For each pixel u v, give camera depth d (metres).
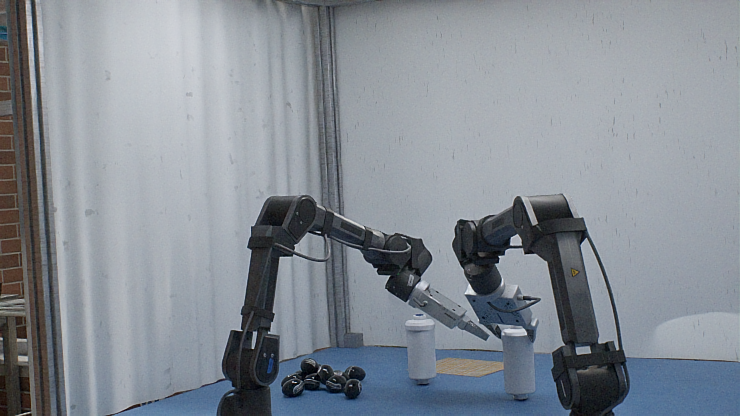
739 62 2.373
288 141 2.792
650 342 2.509
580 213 2.583
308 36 2.883
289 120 2.798
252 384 1.861
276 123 2.746
